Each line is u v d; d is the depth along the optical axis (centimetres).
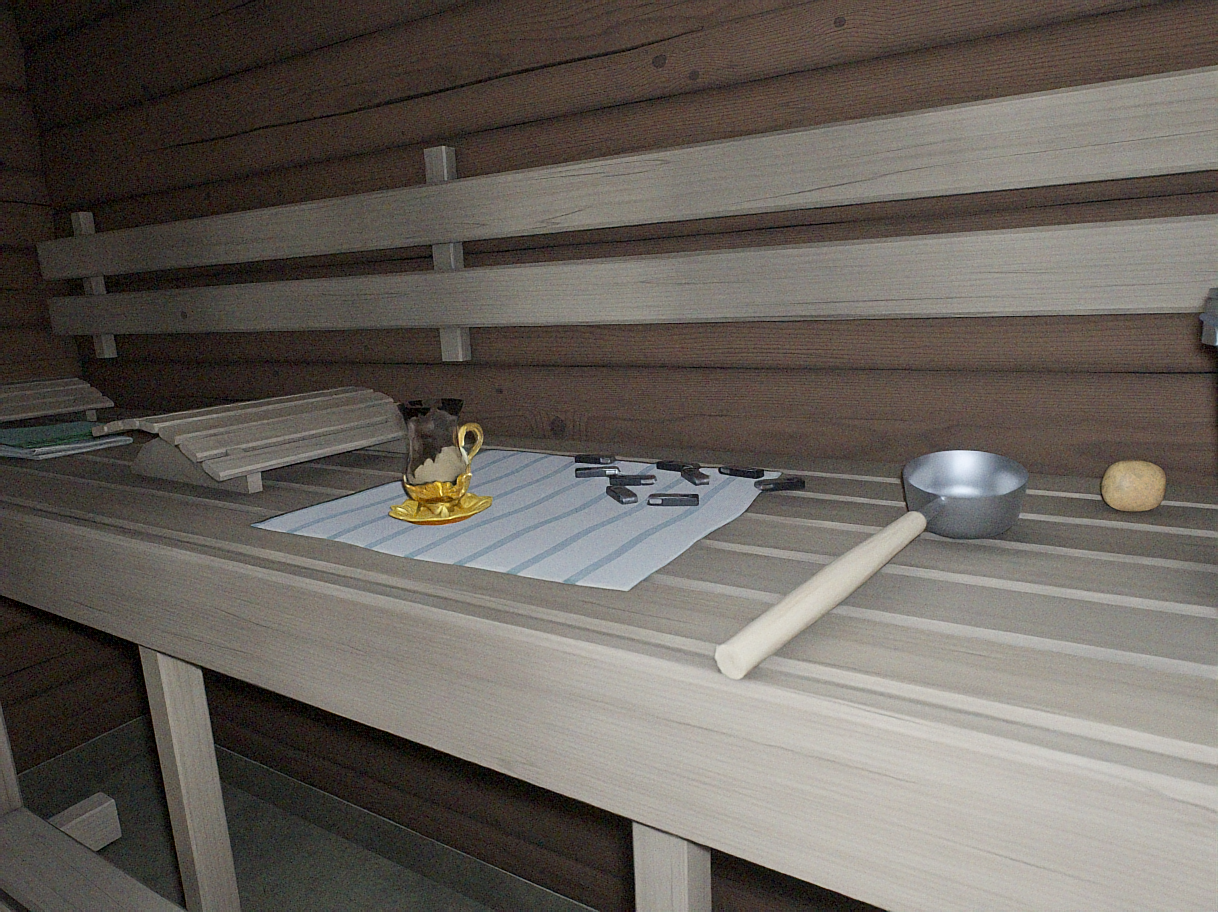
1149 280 74.1
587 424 117.7
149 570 73.8
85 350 190.1
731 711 43.4
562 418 119.8
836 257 88.5
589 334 114.2
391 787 162.6
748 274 94.3
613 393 114.2
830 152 86.6
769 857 44.1
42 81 175.4
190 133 152.3
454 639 53.9
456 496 76.0
